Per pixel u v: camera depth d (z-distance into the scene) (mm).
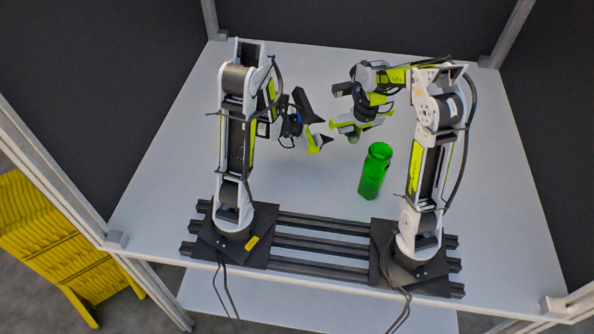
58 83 716
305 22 1397
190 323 1580
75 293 1579
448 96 592
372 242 880
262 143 1130
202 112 1216
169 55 1168
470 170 1070
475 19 1280
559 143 949
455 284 822
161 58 1118
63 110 739
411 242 754
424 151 642
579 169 859
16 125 588
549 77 1033
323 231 936
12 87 613
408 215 743
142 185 1025
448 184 1037
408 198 738
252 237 869
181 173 1053
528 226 952
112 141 923
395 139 1146
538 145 1047
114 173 950
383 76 727
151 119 1108
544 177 997
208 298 1479
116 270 1603
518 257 896
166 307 1316
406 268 818
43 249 1268
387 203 994
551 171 969
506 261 890
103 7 818
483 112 1229
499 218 967
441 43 1374
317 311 1451
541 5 1122
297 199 1000
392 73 686
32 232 1191
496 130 1176
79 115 789
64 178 714
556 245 907
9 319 1636
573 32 946
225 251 845
